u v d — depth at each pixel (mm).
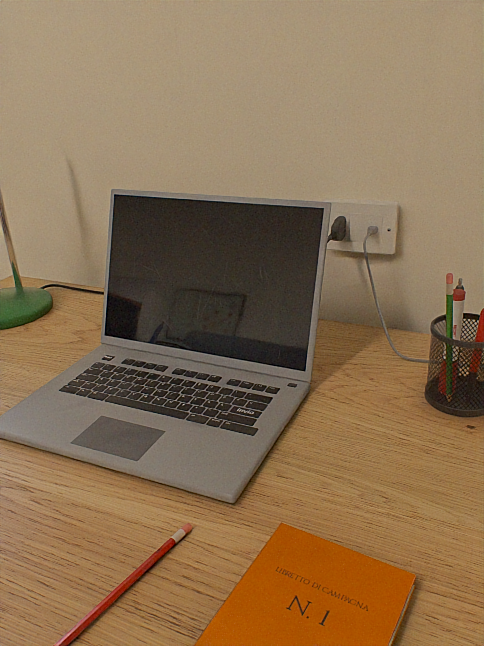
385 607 469
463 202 882
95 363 848
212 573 524
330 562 510
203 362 834
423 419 712
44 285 1175
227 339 815
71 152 1142
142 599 504
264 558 518
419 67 835
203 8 928
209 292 821
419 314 980
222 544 553
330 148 931
